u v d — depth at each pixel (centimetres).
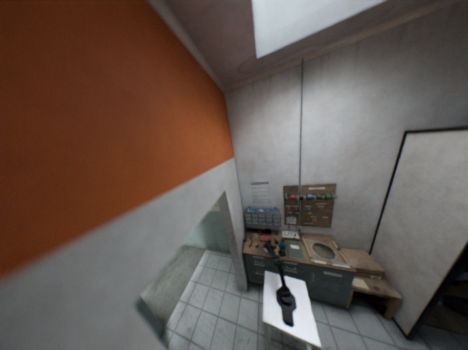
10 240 21.1
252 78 136.9
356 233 163.4
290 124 142.4
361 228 158.9
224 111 150.5
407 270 121.9
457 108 99.7
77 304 27.7
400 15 90.5
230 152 162.8
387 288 134.2
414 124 110.6
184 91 73.3
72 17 30.4
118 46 40.0
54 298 24.9
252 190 191.3
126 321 36.4
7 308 20.4
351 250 166.7
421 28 91.8
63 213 26.8
